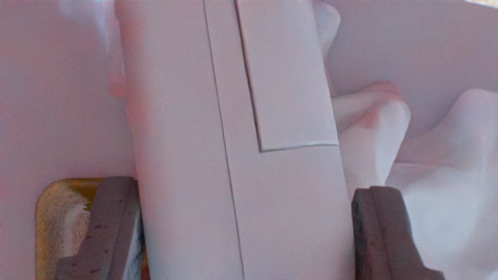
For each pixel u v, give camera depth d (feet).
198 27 0.607
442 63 1.261
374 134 0.911
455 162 1.085
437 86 1.252
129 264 0.542
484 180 1.147
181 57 0.600
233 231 0.569
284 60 0.599
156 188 0.578
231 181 0.577
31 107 1.200
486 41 1.275
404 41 1.264
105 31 1.203
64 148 1.191
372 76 1.248
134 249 0.556
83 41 1.227
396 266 0.535
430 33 1.270
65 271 0.516
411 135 1.233
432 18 1.276
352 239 0.589
